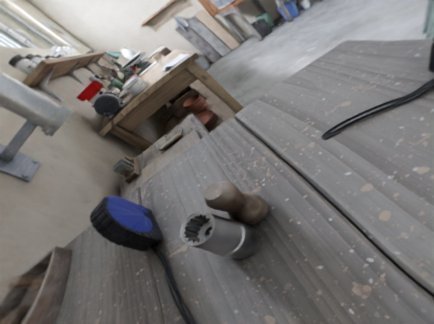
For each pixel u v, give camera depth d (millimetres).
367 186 122
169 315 139
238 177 193
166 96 1117
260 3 2822
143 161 871
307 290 104
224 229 120
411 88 139
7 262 351
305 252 120
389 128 134
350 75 187
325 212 129
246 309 114
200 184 217
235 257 134
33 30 1779
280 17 3110
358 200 120
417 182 104
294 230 133
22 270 358
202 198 203
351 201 123
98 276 221
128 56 1959
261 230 147
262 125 219
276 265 124
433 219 90
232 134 239
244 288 125
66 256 288
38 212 484
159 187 258
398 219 100
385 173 119
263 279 122
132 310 161
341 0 2225
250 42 2996
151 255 193
